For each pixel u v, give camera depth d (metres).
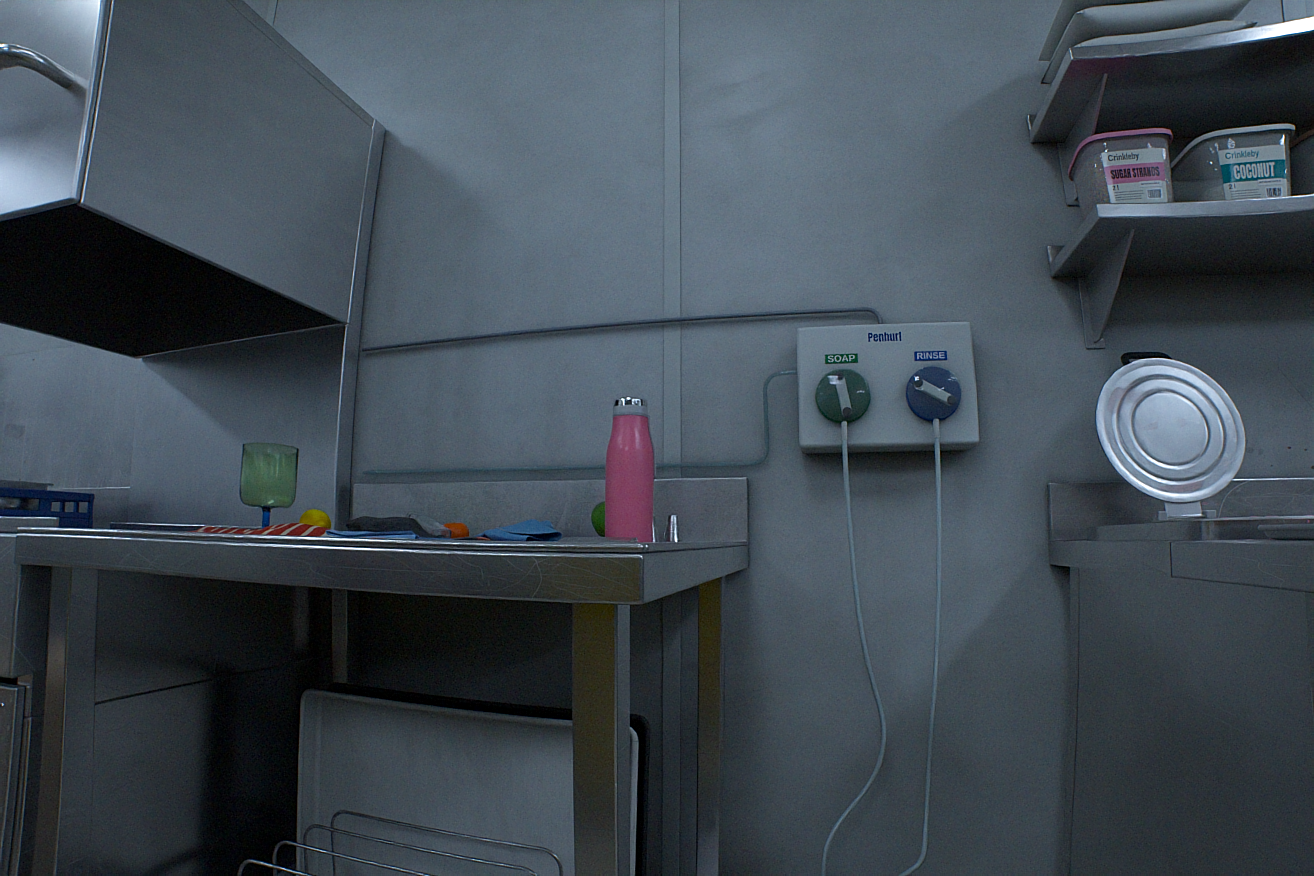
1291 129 0.878
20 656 0.718
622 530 0.982
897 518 1.157
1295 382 1.005
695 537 1.216
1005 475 1.119
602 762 0.540
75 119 0.801
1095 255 1.014
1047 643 1.072
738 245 1.274
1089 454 1.085
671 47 1.352
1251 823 0.524
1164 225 0.887
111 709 0.826
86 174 0.801
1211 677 0.593
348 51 1.587
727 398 1.250
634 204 1.334
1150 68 0.915
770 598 1.196
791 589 1.189
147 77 0.879
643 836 0.955
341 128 1.330
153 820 0.872
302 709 1.051
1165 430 0.958
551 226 1.374
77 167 0.790
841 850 1.118
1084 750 0.916
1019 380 1.127
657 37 1.365
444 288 1.421
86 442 1.684
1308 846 0.463
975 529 1.123
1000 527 1.112
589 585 0.526
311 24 1.639
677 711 1.212
